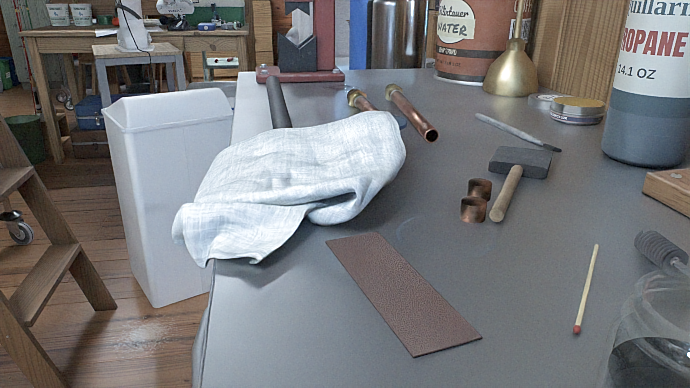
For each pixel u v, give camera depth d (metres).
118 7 2.423
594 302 0.275
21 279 1.860
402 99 0.660
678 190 0.382
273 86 0.719
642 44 0.444
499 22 0.804
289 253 0.321
